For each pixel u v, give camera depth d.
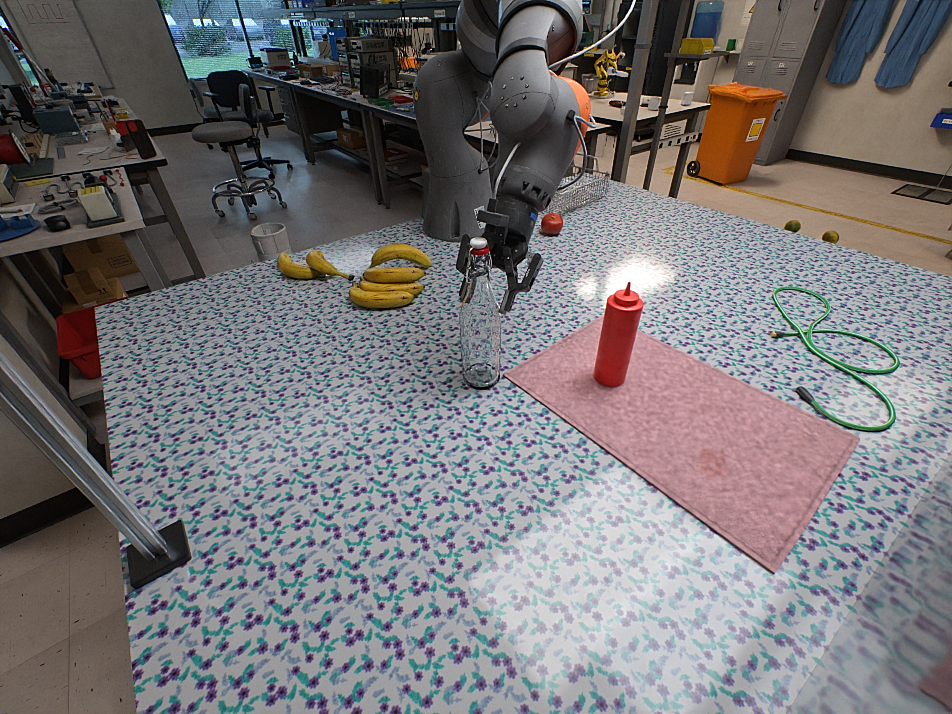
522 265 1.142
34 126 2.835
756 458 0.637
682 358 0.821
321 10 4.278
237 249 3.251
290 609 0.492
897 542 0.515
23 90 2.755
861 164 4.353
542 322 0.932
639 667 0.442
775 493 0.591
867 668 0.305
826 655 0.432
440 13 2.947
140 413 0.741
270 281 1.100
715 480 0.609
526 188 0.653
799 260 1.131
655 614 0.480
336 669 0.446
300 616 0.486
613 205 1.474
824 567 0.517
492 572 0.519
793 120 4.514
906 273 1.065
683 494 0.592
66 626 1.253
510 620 0.478
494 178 0.680
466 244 0.709
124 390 0.788
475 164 1.189
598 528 0.560
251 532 0.566
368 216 3.730
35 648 1.212
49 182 1.873
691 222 1.344
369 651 0.458
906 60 3.822
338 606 0.493
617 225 1.338
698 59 2.456
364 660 0.452
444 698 0.426
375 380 0.795
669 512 0.576
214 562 0.536
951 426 0.683
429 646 0.460
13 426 1.312
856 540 0.542
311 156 4.974
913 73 3.861
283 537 0.560
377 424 0.710
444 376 0.800
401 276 0.993
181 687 0.438
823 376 0.780
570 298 1.007
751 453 0.644
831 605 0.485
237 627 0.479
